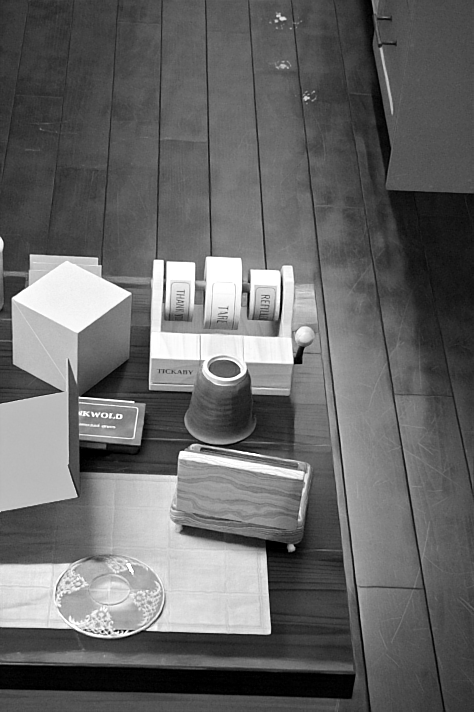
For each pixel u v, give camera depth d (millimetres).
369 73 4429
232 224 3819
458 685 2777
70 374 1717
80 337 1836
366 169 4047
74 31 4500
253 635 1626
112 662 1587
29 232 3737
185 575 1682
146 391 1909
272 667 1596
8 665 1580
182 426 1865
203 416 1832
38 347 1885
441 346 3507
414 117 3849
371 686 2761
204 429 1839
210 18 4615
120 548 1706
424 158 3923
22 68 4321
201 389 1819
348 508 3094
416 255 3769
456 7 3671
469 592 2946
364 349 3481
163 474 1800
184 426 1865
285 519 1669
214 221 3824
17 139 4046
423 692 2759
